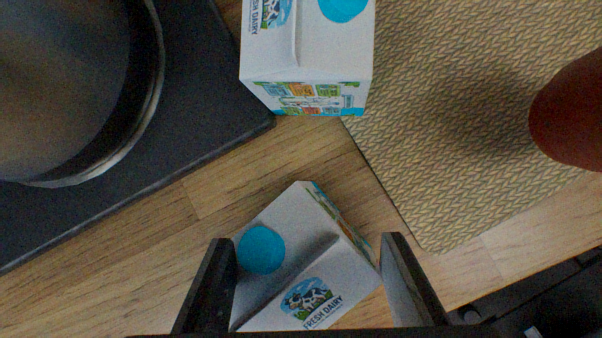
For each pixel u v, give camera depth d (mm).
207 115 227
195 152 228
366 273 147
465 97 221
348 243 150
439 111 223
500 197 217
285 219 151
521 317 901
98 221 243
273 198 243
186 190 252
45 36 149
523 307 900
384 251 142
